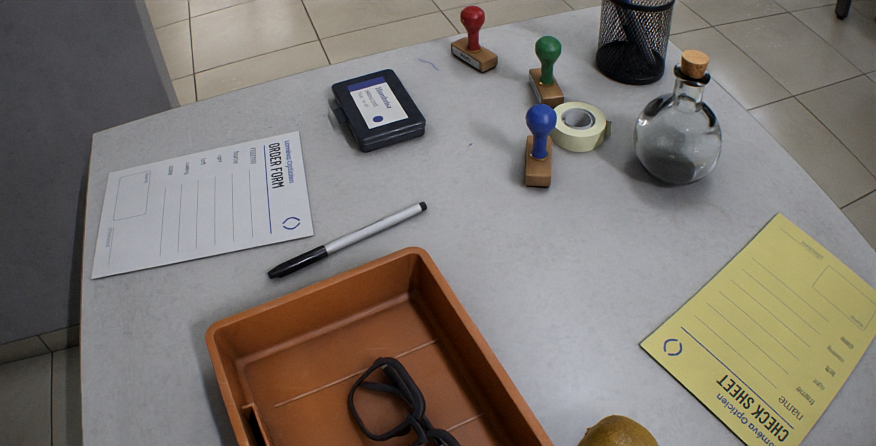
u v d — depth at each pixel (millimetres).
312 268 536
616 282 490
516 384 439
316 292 464
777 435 369
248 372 466
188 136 686
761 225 509
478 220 554
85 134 1068
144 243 574
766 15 2154
